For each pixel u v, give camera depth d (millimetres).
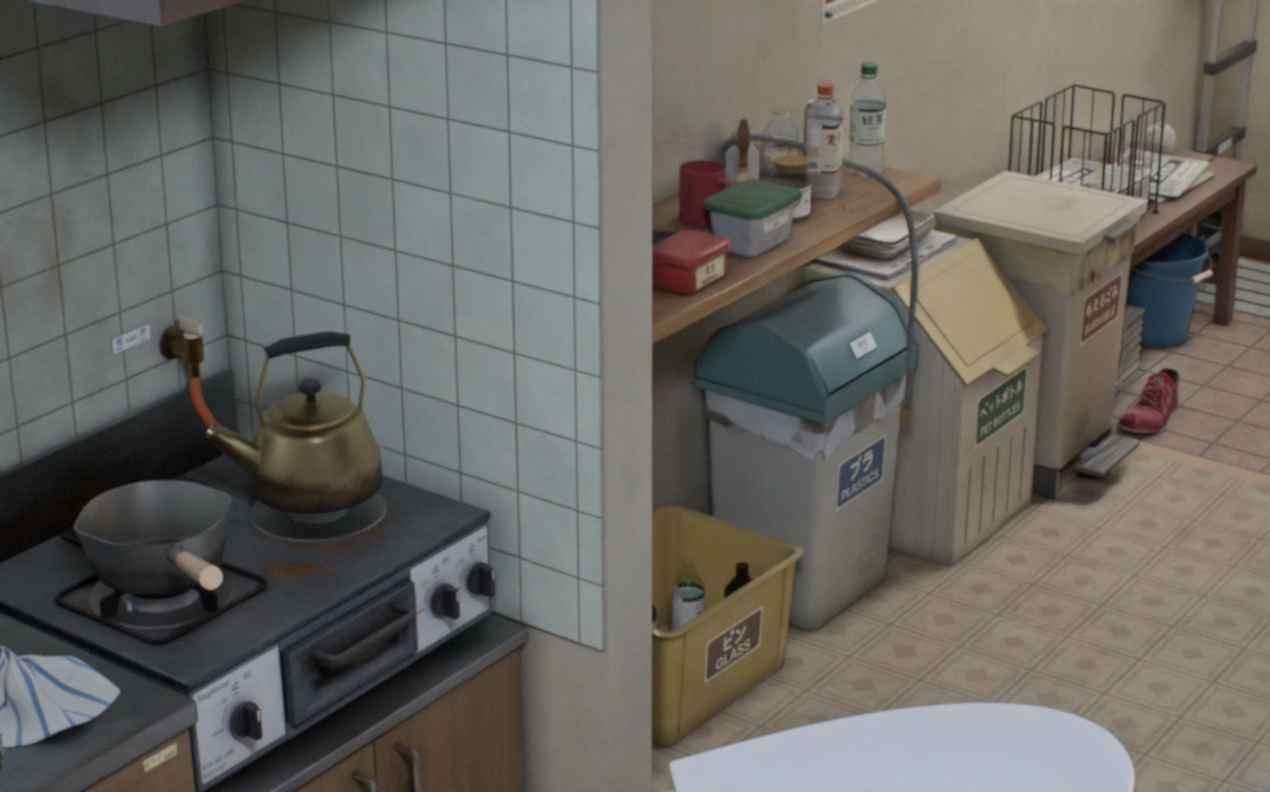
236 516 3094
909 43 4846
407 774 3050
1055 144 5564
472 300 3048
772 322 4238
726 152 4292
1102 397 5030
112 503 2910
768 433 4307
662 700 4008
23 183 2977
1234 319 5903
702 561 4371
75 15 2979
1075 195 4950
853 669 4300
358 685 2944
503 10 2852
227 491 3165
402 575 2989
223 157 3243
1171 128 5774
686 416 4470
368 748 2966
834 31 4582
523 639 3180
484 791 3208
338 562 2973
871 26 4698
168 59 3135
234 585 2916
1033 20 5308
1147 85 5952
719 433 4386
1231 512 4885
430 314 3103
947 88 5034
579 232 2899
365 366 3212
